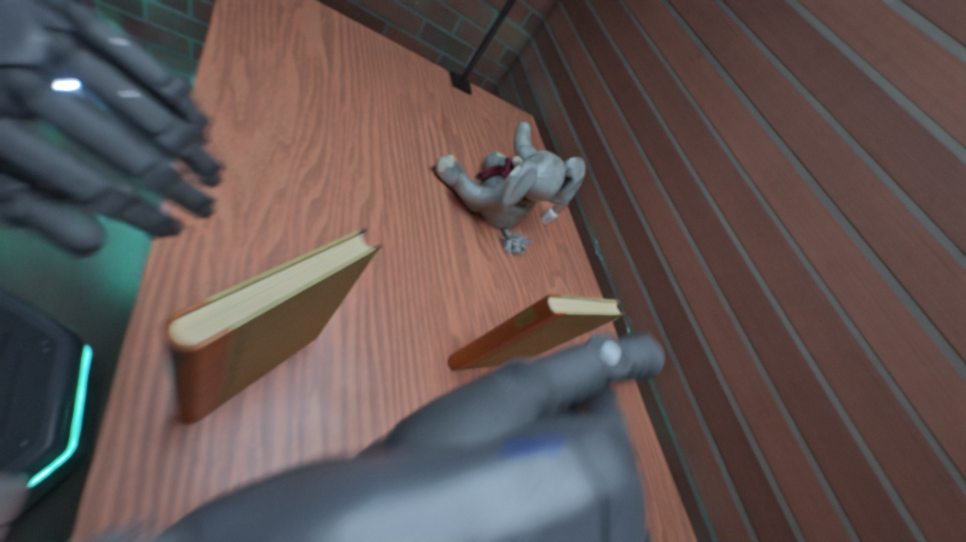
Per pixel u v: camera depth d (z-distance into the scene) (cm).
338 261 26.2
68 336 68.2
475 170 82.2
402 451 7.9
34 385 62.7
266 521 5.8
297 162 54.7
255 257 44.3
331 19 78.1
